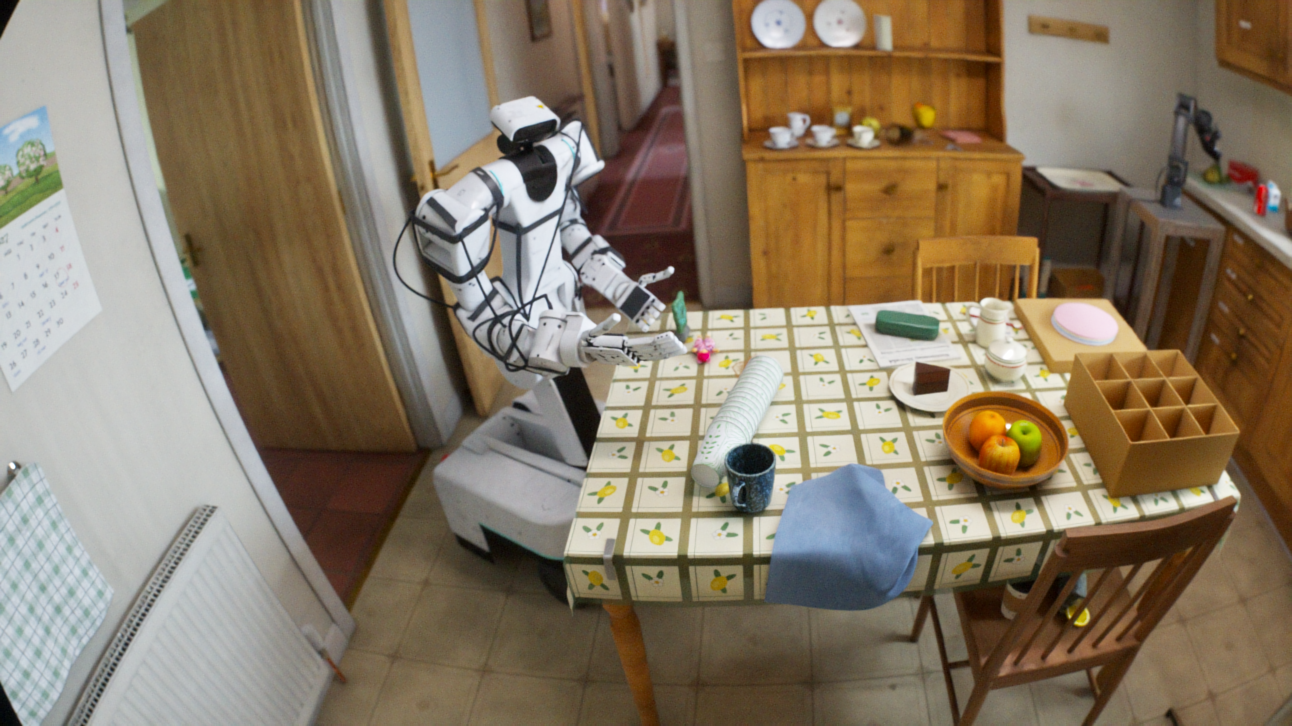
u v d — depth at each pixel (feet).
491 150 9.280
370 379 7.844
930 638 5.281
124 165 3.240
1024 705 4.446
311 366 7.848
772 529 3.473
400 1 6.280
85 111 2.757
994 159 7.850
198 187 6.596
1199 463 2.982
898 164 8.087
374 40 6.610
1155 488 3.117
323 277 7.131
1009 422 3.824
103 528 3.002
